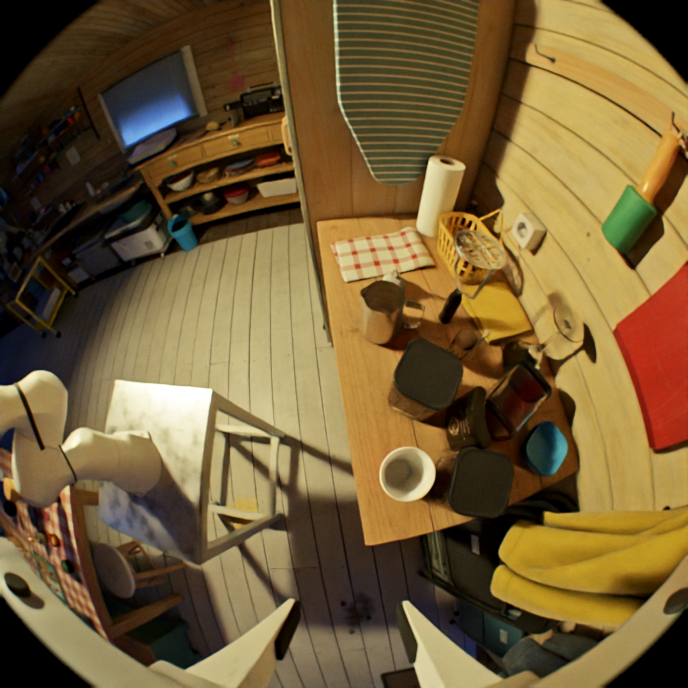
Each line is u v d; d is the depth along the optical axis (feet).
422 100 1.313
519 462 1.390
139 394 1.959
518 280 1.934
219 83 3.857
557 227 1.335
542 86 0.824
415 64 1.039
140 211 5.085
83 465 0.930
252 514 3.286
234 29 2.486
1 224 2.857
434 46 0.885
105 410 4.388
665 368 0.584
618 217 0.694
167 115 4.046
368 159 1.780
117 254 6.029
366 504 1.342
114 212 6.091
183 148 4.207
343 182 2.075
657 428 0.612
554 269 1.480
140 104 3.344
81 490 1.861
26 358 5.076
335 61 1.073
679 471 0.442
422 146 1.690
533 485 1.307
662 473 0.568
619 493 0.876
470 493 0.988
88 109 2.479
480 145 1.754
